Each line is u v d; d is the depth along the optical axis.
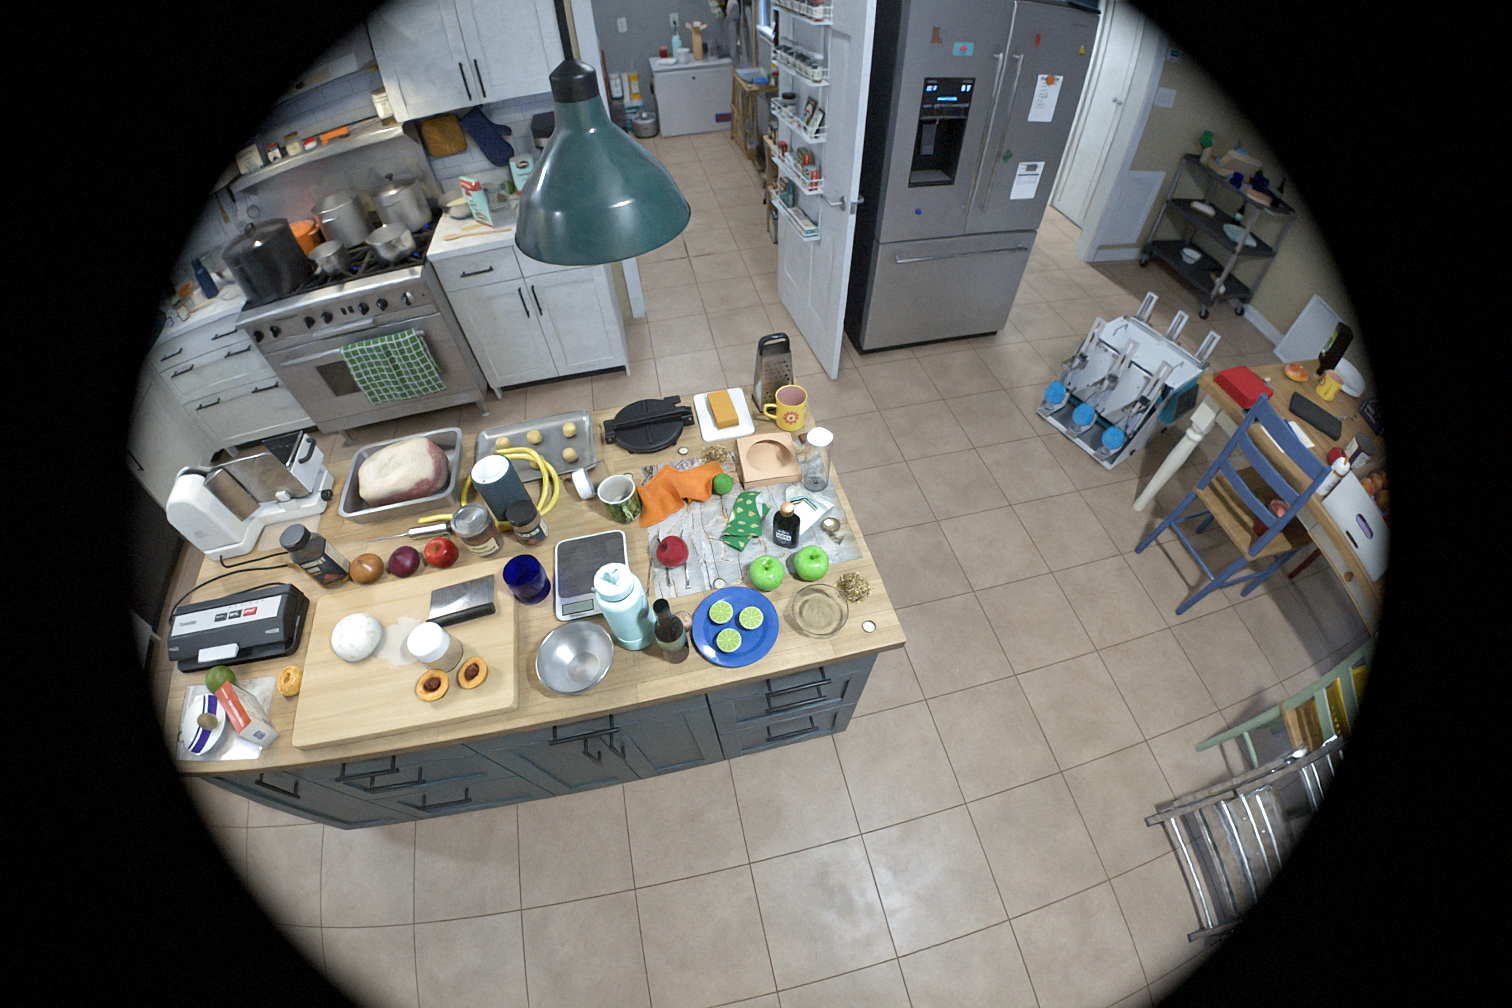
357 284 2.184
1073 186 4.136
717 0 4.052
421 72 1.944
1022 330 3.332
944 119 2.286
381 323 2.347
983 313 3.068
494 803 1.651
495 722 1.081
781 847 1.718
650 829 1.756
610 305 2.721
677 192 0.755
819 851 1.708
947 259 2.735
